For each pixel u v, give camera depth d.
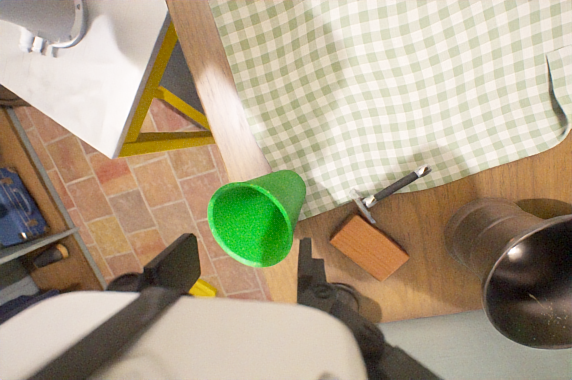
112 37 0.404
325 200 0.291
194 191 1.295
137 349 0.051
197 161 1.242
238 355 0.051
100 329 0.054
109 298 0.068
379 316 0.332
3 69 0.449
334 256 0.314
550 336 0.199
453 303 0.310
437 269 0.299
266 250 0.225
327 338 0.056
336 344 0.054
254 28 0.249
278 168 0.288
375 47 0.238
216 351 0.051
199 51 0.264
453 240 0.271
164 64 0.448
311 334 0.057
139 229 1.422
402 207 0.283
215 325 0.058
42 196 1.378
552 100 0.229
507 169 0.254
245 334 0.056
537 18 0.212
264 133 0.278
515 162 0.251
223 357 0.050
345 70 0.248
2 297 1.441
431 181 0.268
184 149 1.233
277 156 0.284
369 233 0.279
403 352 0.074
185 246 0.128
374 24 0.233
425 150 0.260
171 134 0.662
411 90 0.245
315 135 0.270
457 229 0.265
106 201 1.397
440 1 0.219
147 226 1.407
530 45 0.219
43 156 1.370
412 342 0.297
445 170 0.262
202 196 1.297
